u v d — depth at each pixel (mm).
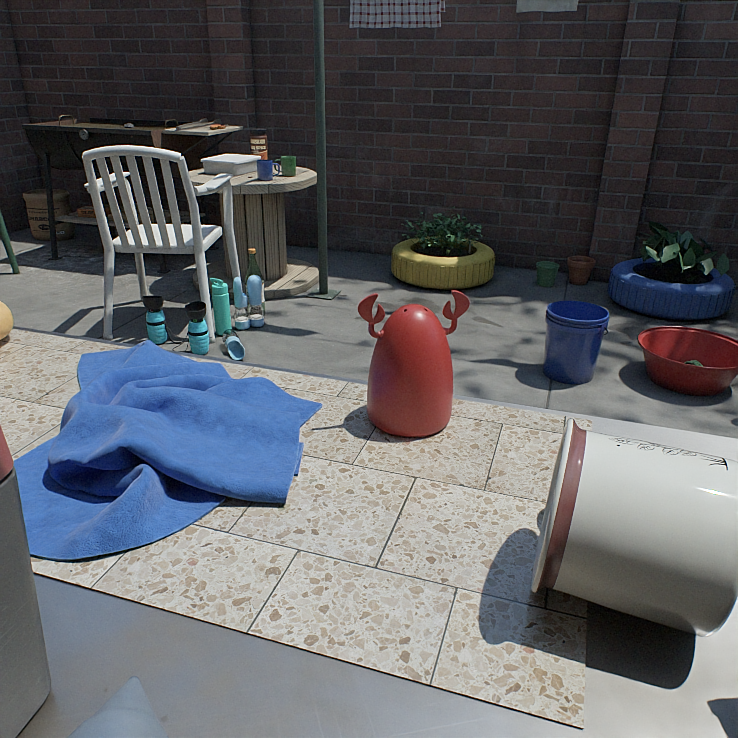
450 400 523
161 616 351
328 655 328
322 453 497
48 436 514
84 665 322
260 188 3214
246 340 2957
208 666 322
